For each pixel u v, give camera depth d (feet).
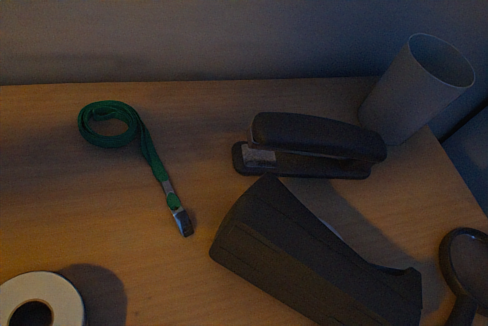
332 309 0.821
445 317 1.008
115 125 1.064
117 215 0.918
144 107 1.128
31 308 0.743
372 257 1.052
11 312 0.683
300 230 0.807
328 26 1.279
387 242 1.095
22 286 0.712
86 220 0.890
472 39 1.603
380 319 0.774
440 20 1.425
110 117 1.063
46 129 0.996
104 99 1.104
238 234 0.787
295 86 1.378
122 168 0.993
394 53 1.528
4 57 1.008
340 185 1.168
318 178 1.160
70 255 0.837
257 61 1.324
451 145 2.434
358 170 1.172
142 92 1.159
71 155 0.974
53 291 0.723
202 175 1.049
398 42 1.471
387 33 1.403
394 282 0.840
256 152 1.112
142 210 0.942
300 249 0.780
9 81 1.083
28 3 0.899
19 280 0.717
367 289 0.791
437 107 1.145
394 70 1.170
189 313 0.837
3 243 0.811
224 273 0.909
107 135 1.038
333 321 0.841
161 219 0.942
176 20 1.074
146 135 1.043
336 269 0.788
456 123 2.388
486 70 1.886
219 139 1.139
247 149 1.109
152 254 0.888
